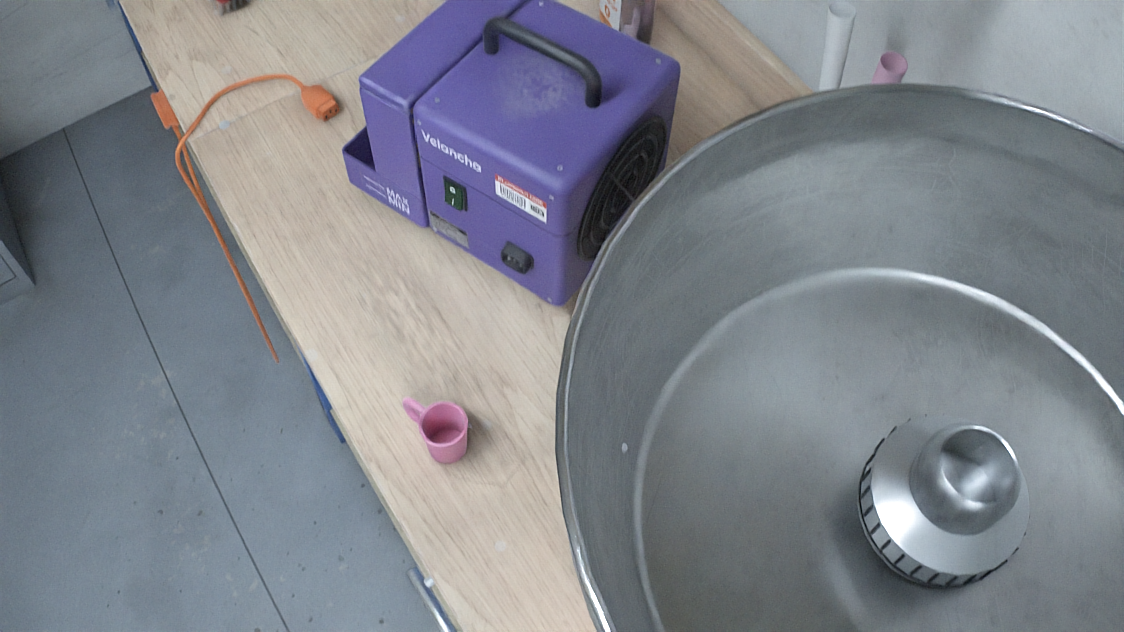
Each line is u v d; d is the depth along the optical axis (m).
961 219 0.711
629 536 0.622
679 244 0.653
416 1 1.215
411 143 0.891
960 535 0.567
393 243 1.015
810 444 0.670
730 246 0.687
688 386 0.692
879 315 0.728
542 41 0.827
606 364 0.611
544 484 0.880
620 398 0.632
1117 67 0.698
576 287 0.957
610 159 0.847
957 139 0.676
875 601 0.612
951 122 0.663
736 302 0.717
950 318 0.728
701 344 0.707
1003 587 0.617
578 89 0.859
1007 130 0.657
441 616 0.930
